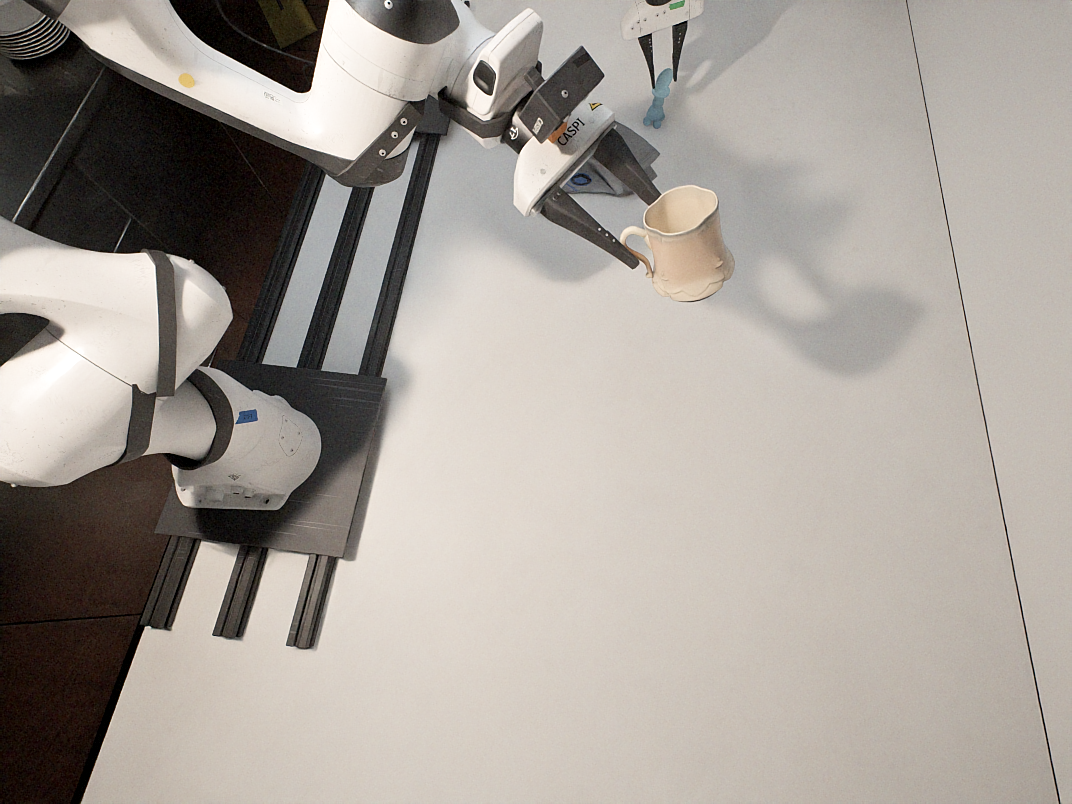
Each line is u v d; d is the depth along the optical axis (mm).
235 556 784
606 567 776
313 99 456
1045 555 727
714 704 712
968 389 874
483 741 698
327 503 775
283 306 937
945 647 736
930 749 693
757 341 908
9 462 425
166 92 402
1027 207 822
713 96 1114
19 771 1183
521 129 495
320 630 747
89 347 441
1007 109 885
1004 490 804
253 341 878
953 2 1054
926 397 869
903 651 735
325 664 732
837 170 1041
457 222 1001
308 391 839
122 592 1410
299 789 681
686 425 854
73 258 429
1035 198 810
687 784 680
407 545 789
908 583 766
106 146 1207
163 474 1506
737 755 692
